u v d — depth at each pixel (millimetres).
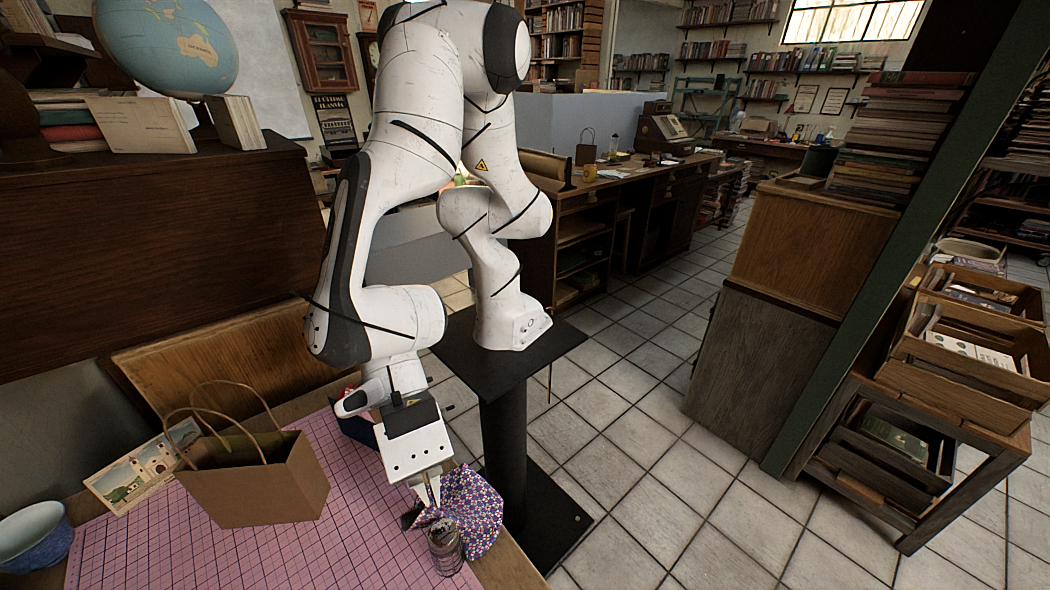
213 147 738
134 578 514
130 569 524
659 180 2867
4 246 547
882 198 1086
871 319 1166
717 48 5583
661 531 1433
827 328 1292
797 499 1550
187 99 752
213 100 701
